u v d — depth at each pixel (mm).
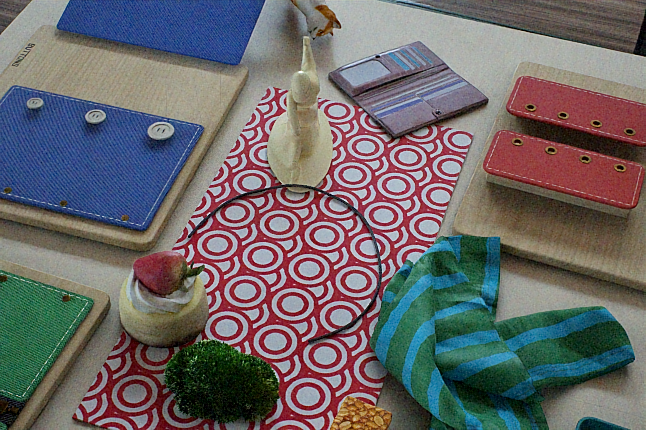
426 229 1108
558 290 1059
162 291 973
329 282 1054
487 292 1041
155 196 1108
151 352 989
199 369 937
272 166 1162
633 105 1194
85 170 1132
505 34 1351
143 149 1157
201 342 972
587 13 2692
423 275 1021
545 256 1073
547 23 2657
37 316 995
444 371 963
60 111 1197
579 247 1081
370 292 1047
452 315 1013
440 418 915
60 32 1304
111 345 996
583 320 1001
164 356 986
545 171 1115
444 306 1029
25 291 1015
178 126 1185
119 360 982
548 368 972
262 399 934
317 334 1009
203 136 1181
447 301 1034
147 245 1070
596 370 983
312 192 1141
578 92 1207
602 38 2620
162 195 1109
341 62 1302
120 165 1139
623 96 1250
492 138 1192
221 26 1288
